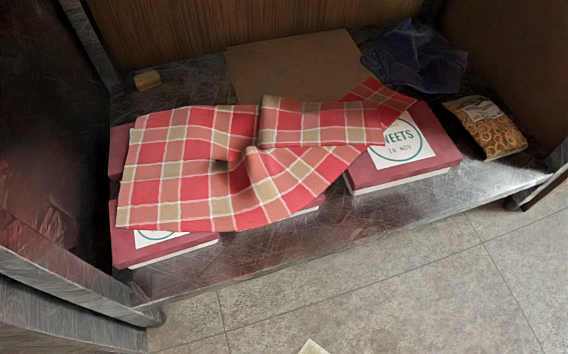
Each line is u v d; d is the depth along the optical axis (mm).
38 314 315
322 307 636
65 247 411
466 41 784
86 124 583
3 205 307
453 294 647
